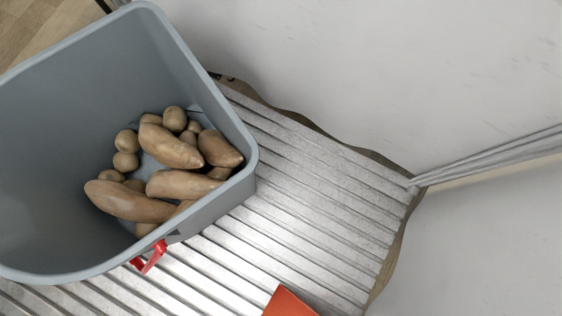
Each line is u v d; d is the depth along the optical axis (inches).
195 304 20.29
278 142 23.57
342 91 16.13
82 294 20.42
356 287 20.58
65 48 13.46
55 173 17.10
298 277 20.73
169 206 19.54
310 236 21.39
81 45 13.81
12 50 60.74
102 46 14.52
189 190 16.60
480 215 13.77
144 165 22.44
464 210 15.29
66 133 17.20
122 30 14.46
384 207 21.90
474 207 14.59
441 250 15.95
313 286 20.59
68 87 15.25
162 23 13.68
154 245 11.80
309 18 12.66
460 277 13.60
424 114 14.97
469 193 16.04
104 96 17.24
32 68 13.29
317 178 22.89
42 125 15.63
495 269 11.70
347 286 20.60
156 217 19.02
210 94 13.57
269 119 23.68
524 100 10.54
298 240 21.32
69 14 62.83
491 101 11.49
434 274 15.77
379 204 21.96
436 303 14.33
